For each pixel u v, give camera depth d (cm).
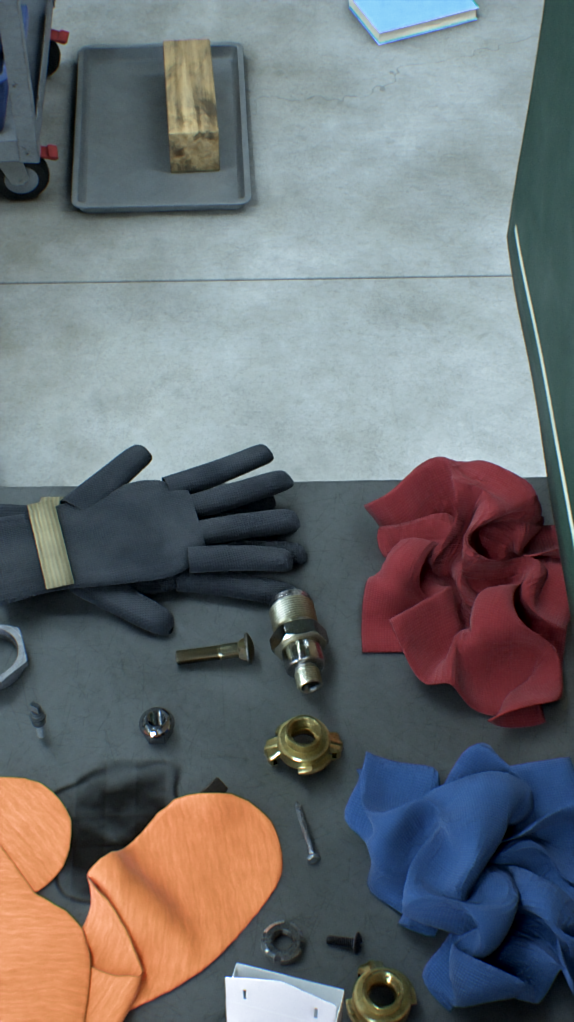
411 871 98.1
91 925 99.6
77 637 114.1
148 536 116.3
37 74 282.5
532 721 109.8
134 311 263.7
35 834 103.9
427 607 112.1
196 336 260.2
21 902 100.8
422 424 248.6
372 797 104.5
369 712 110.5
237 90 299.6
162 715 108.2
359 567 118.4
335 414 249.7
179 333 260.6
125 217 278.6
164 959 98.6
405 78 305.1
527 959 97.2
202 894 101.4
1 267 270.1
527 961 97.2
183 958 98.5
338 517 121.4
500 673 111.7
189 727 109.5
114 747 108.5
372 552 119.3
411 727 109.8
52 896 101.5
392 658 113.3
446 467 118.6
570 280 81.2
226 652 111.8
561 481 83.6
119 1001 96.2
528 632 110.6
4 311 263.3
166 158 288.5
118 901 99.0
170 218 278.6
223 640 114.1
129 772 107.2
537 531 118.0
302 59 308.5
